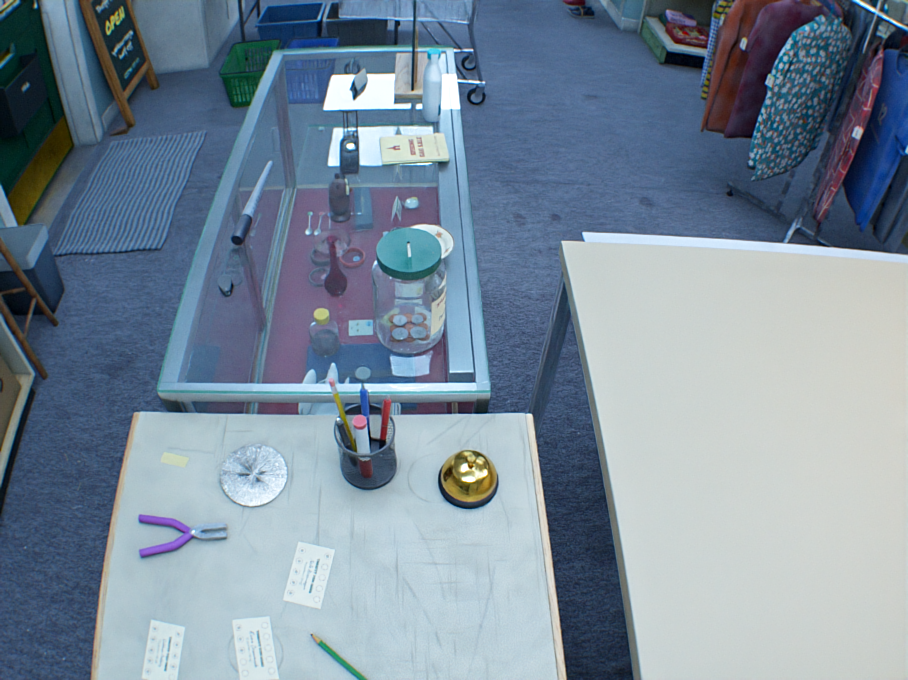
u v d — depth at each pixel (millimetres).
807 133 2269
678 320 1152
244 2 4209
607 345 1102
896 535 869
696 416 1015
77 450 1860
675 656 755
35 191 2614
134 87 3113
